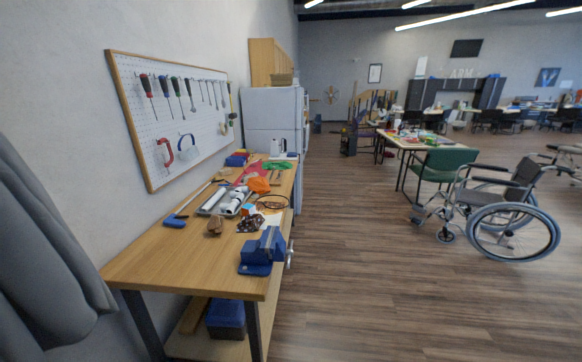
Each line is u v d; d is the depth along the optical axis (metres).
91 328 0.637
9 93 0.596
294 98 2.245
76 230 0.776
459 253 2.159
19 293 0.508
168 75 1.196
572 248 2.197
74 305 0.584
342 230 2.543
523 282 1.828
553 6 8.271
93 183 0.831
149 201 1.120
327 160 5.055
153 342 1.047
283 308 1.648
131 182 1.005
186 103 1.371
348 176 4.109
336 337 1.449
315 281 1.874
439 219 2.720
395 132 4.067
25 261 0.502
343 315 1.588
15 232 0.487
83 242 0.801
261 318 1.321
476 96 9.579
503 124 7.901
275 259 0.834
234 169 1.932
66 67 0.729
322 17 9.226
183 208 1.301
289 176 1.753
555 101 9.034
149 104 1.065
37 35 0.651
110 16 0.879
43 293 0.529
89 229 0.821
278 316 1.590
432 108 7.905
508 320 1.534
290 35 6.773
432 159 2.701
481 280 1.854
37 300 0.525
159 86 1.130
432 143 3.147
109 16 0.874
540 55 8.899
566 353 1.339
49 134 0.688
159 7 1.148
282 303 1.686
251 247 0.855
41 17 0.659
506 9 8.458
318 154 5.535
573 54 8.766
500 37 8.816
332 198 3.293
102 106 0.857
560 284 1.803
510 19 8.561
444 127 8.915
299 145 2.435
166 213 1.253
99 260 0.864
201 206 1.274
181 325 1.251
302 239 2.403
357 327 1.507
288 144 2.445
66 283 0.565
